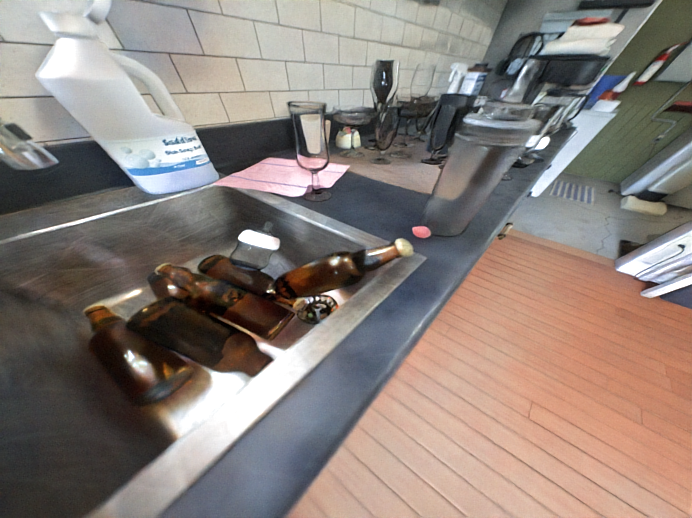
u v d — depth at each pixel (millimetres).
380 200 431
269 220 452
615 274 1480
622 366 1005
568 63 788
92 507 168
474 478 709
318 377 181
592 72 777
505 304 1251
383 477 702
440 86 1060
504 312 1209
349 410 164
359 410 166
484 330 1119
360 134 823
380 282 261
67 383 251
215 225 504
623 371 987
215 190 456
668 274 1375
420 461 734
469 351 1032
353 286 435
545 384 933
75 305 395
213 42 411
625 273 1491
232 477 136
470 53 1076
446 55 947
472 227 368
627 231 1909
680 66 2004
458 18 860
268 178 490
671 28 1954
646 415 860
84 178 382
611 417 851
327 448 148
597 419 844
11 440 168
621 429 823
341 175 520
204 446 144
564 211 2152
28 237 308
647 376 975
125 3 321
